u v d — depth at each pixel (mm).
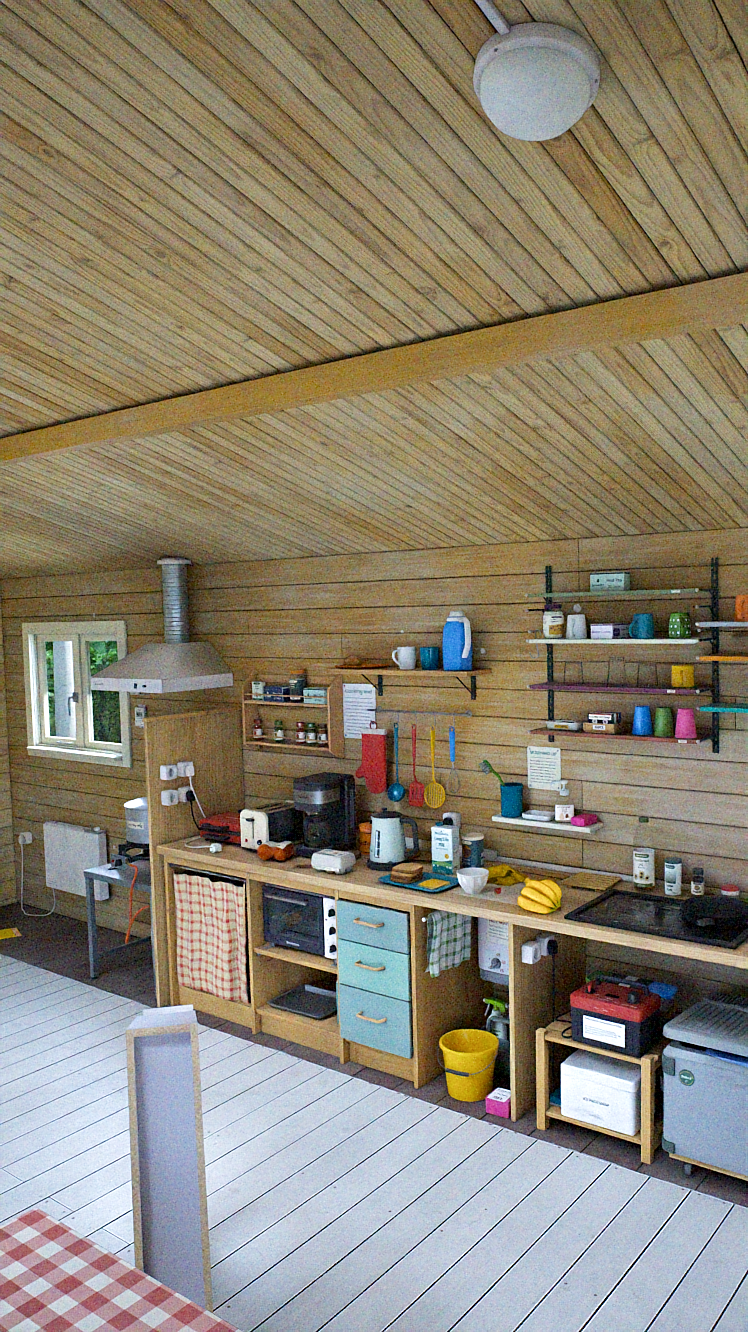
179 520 4401
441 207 1933
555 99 1491
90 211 2110
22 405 3287
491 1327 2507
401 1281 2696
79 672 5882
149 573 5408
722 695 3549
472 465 3263
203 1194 2039
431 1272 2730
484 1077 3691
